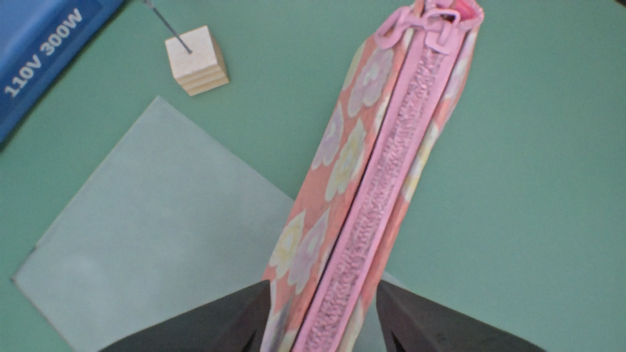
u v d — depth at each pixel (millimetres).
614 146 236
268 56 272
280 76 268
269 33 276
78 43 275
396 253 236
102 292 249
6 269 259
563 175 236
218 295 241
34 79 263
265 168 255
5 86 249
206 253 248
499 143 244
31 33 243
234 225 250
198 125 267
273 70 270
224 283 243
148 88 277
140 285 247
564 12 258
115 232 257
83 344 243
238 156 259
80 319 247
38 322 249
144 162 265
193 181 258
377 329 228
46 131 278
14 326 250
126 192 262
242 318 108
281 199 250
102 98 279
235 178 256
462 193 240
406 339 107
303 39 272
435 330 94
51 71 270
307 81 265
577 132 240
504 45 257
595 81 246
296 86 265
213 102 269
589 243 226
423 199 241
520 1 263
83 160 270
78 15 262
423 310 108
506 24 260
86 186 266
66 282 253
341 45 268
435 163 245
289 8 279
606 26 253
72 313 248
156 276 248
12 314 252
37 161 274
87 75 284
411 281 232
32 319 250
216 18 283
